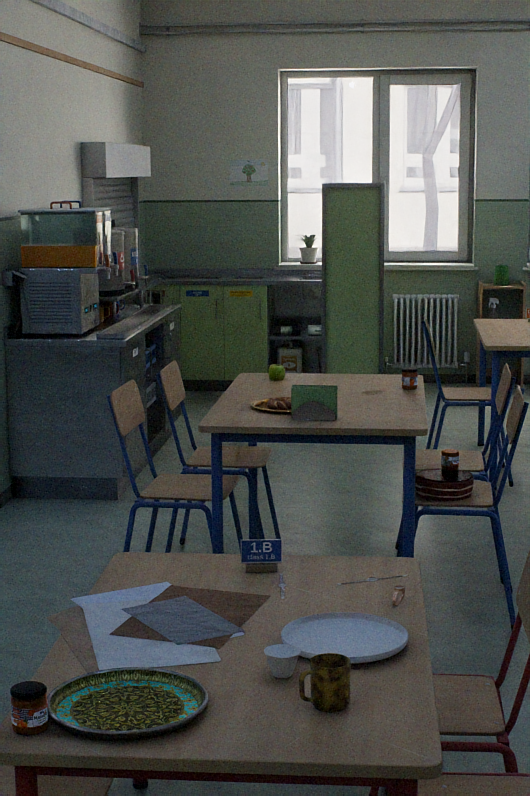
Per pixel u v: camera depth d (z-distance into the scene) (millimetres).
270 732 2294
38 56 6913
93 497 6479
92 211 6302
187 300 9495
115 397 4695
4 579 5211
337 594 3043
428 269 9757
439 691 3117
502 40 9484
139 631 2791
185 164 9871
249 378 5475
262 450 5458
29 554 5552
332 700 2367
